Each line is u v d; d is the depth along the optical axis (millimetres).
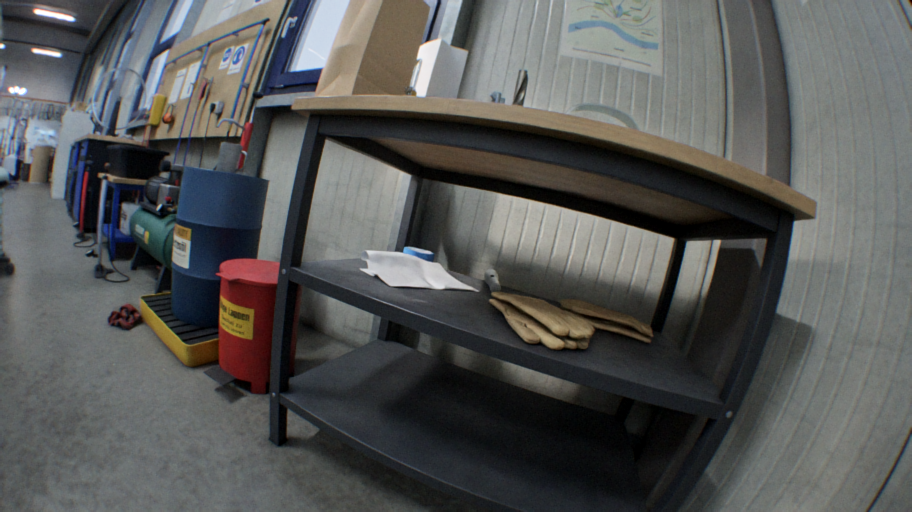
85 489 300
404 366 1034
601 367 469
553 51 1070
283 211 1612
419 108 499
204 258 1021
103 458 406
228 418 763
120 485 377
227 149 1002
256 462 650
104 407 546
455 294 773
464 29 1152
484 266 1237
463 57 775
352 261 885
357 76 554
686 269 953
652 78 936
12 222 1241
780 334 436
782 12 332
